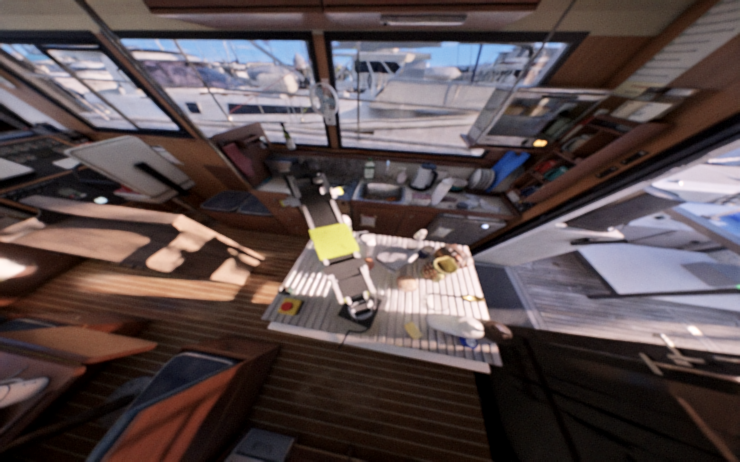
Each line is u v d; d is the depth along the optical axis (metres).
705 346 1.206
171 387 0.731
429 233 1.284
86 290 1.419
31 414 0.502
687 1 0.520
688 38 0.517
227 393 0.715
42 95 1.158
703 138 0.459
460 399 0.986
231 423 0.788
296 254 1.736
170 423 0.494
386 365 1.093
